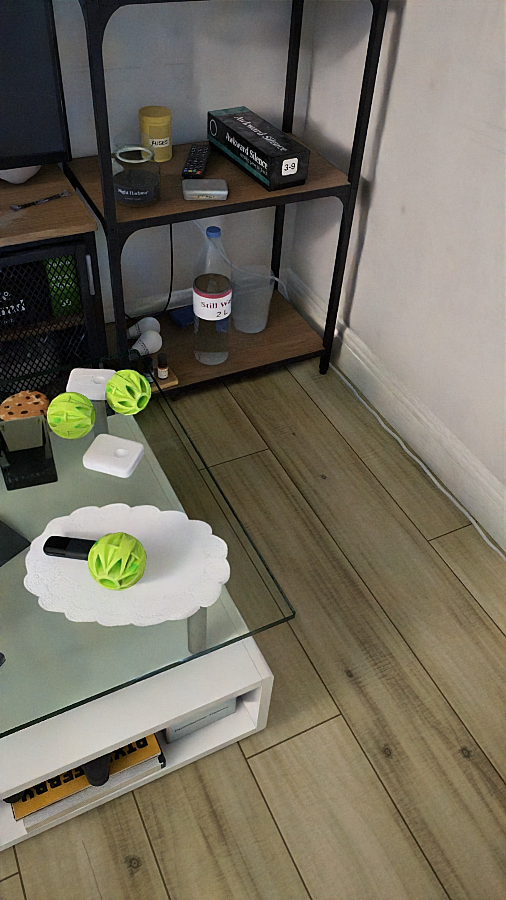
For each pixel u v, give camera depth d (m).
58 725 0.931
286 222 2.009
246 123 1.600
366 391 1.890
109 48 1.504
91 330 1.529
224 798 1.146
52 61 1.267
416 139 1.460
